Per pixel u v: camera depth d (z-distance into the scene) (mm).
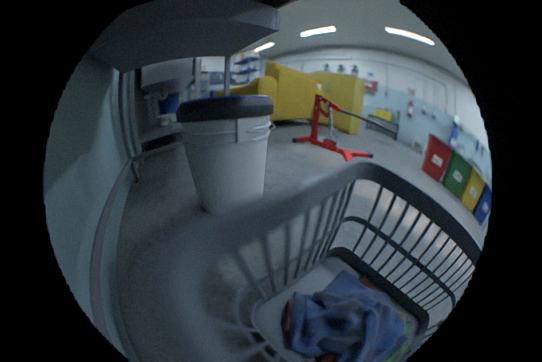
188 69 751
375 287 249
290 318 200
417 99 1796
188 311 57
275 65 1219
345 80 1564
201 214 496
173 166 817
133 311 134
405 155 1539
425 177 921
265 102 350
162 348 83
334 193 220
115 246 273
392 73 2069
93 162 230
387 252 344
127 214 426
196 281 93
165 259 78
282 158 946
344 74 1525
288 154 1012
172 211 490
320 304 228
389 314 131
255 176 464
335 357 97
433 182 841
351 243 401
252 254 378
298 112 1704
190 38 282
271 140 1288
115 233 308
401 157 1376
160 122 1105
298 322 183
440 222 124
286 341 168
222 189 428
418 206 177
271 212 146
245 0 173
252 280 173
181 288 69
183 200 552
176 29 183
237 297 161
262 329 196
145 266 273
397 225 220
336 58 3228
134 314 128
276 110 1446
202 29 240
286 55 4859
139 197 533
